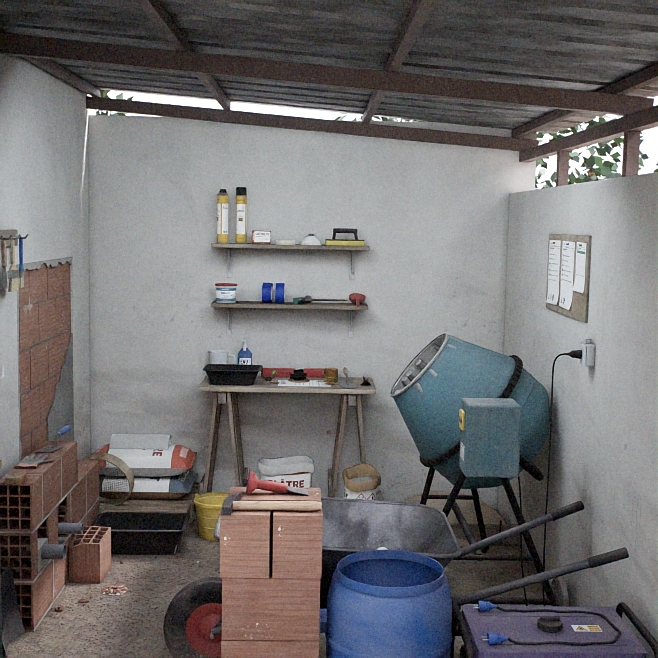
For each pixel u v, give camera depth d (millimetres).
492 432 3892
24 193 4387
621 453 3544
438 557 3319
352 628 2953
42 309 4749
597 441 3843
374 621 2918
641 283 3359
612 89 3727
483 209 5686
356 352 5765
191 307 5719
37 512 4041
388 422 5814
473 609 3266
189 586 3614
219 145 5620
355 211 5674
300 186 5653
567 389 4308
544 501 4695
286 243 5503
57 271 5014
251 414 5795
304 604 2980
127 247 5674
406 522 3892
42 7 3313
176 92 5377
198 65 3653
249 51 3805
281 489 3160
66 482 4519
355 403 5372
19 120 4295
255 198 5656
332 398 5793
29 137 4449
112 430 5791
